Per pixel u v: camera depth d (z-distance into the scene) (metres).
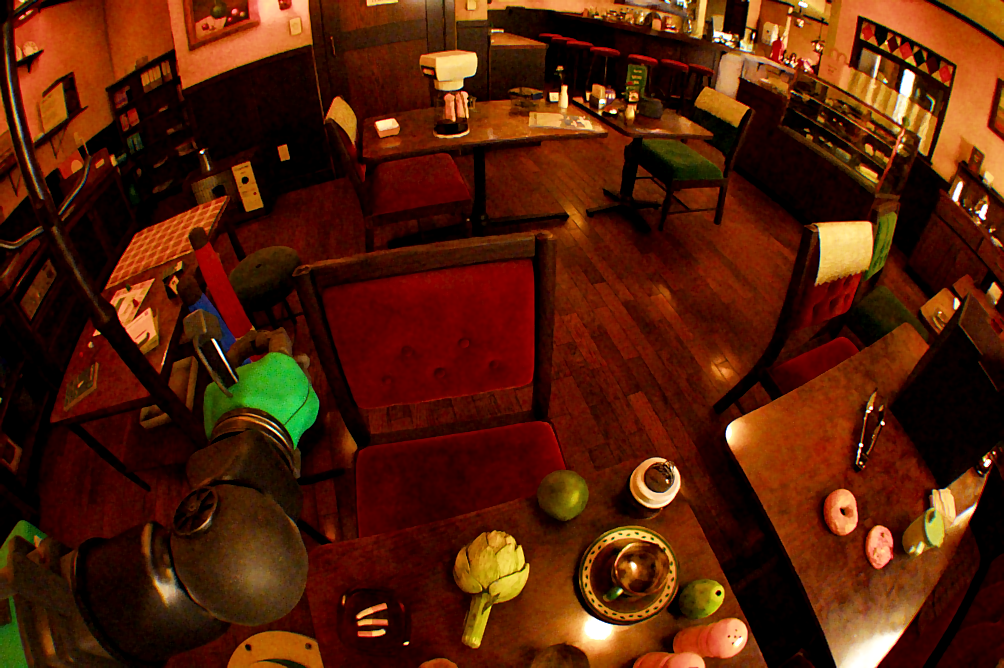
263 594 0.124
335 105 1.432
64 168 1.351
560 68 1.688
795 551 0.470
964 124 1.244
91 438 0.780
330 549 0.492
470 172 2.661
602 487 0.574
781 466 0.578
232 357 0.306
